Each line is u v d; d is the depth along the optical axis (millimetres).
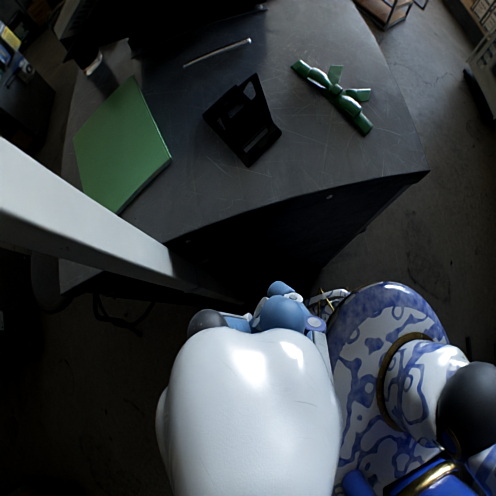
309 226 519
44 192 98
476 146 1489
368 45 367
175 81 340
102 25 183
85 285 333
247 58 350
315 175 346
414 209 1412
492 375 210
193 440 65
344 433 395
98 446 1217
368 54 366
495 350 1153
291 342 88
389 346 404
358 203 460
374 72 364
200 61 340
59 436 1187
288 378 80
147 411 1260
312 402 80
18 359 1175
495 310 1429
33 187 86
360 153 352
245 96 342
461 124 1488
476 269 1429
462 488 307
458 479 338
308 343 92
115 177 317
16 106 789
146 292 567
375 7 1436
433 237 1412
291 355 85
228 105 318
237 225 372
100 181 315
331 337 411
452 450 227
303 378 82
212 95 343
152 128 324
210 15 348
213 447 63
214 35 349
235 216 337
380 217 1393
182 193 333
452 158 1458
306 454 70
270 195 340
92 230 157
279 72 351
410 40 1507
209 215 334
